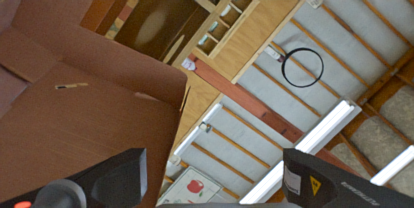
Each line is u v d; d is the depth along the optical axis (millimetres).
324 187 154
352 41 4893
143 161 189
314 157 179
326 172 158
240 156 5644
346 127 5461
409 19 4791
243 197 2641
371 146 4903
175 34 689
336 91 5215
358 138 5139
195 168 5612
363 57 5001
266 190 2491
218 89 2758
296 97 5146
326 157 3078
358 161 5020
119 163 170
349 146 4941
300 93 5205
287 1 2489
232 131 5439
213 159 5648
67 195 114
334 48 4926
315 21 4752
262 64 4986
